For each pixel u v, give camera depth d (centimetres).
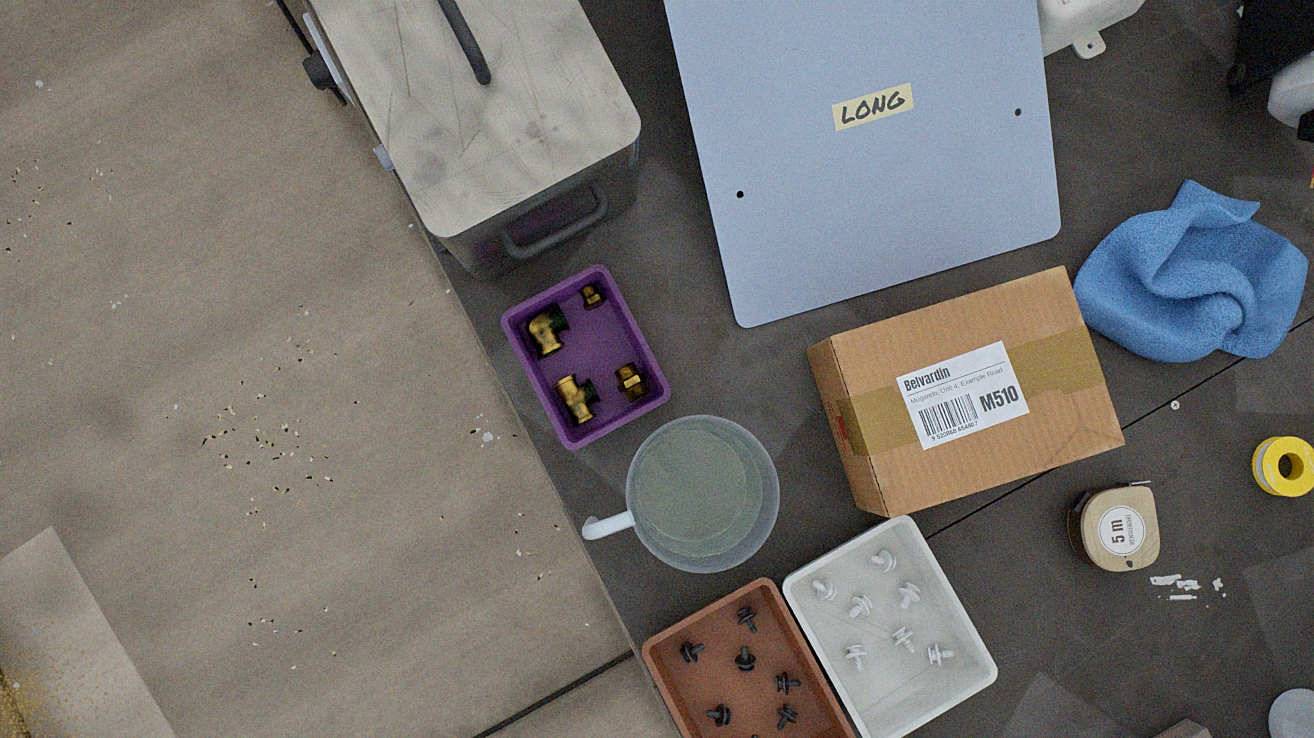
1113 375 82.4
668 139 84.5
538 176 64.0
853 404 72.0
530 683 168.6
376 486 172.2
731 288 81.1
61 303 175.6
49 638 169.1
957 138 79.4
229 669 168.7
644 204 83.9
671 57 85.3
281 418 173.5
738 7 73.9
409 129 64.3
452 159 64.1
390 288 176.0
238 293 175.9
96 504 171.7
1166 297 79.2
